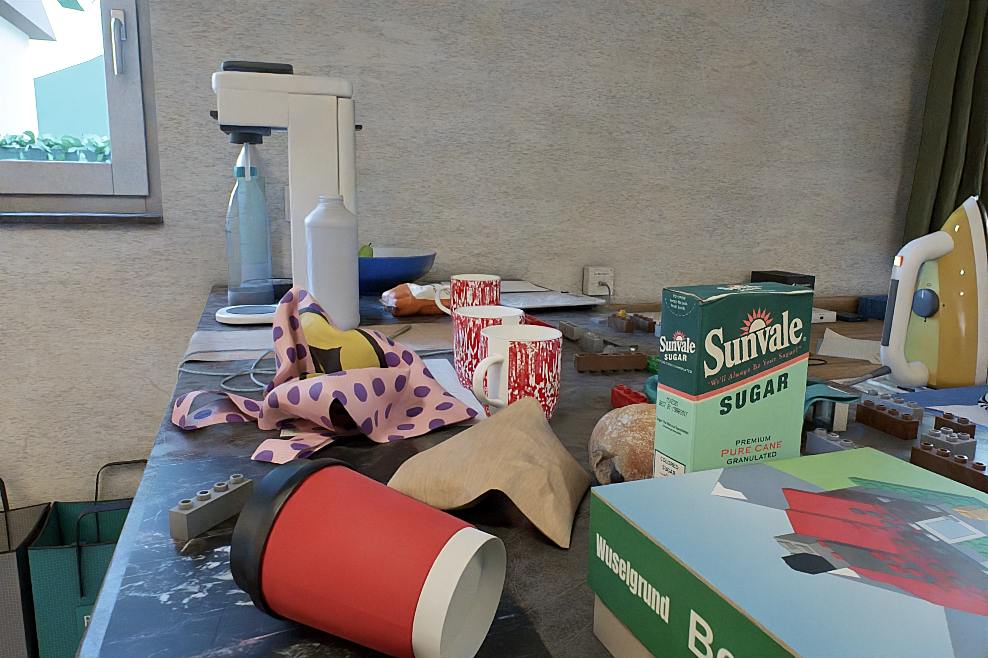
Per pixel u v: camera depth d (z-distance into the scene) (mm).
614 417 584
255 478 579
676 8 2022
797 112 2214
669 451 448
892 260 2442
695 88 2086
